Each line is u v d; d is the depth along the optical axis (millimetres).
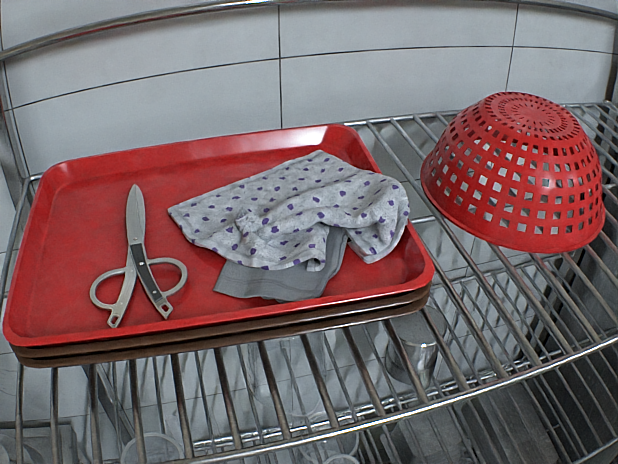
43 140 705
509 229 578
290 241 518
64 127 705
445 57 808
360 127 852
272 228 507
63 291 478
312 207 536
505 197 569
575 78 900
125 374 1066
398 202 519
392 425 1519
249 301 474
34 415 1079
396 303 467
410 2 733
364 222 507
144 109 729
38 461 920
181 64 703
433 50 795
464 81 846
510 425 1166
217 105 760
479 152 586
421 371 899
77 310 460
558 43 840
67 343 428
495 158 573
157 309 453
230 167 639
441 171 635
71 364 427
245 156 658
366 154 622
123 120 729
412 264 499
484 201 585
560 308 1392
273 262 488
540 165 555
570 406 1323
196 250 525
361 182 561
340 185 558
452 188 615
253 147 662
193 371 1116
